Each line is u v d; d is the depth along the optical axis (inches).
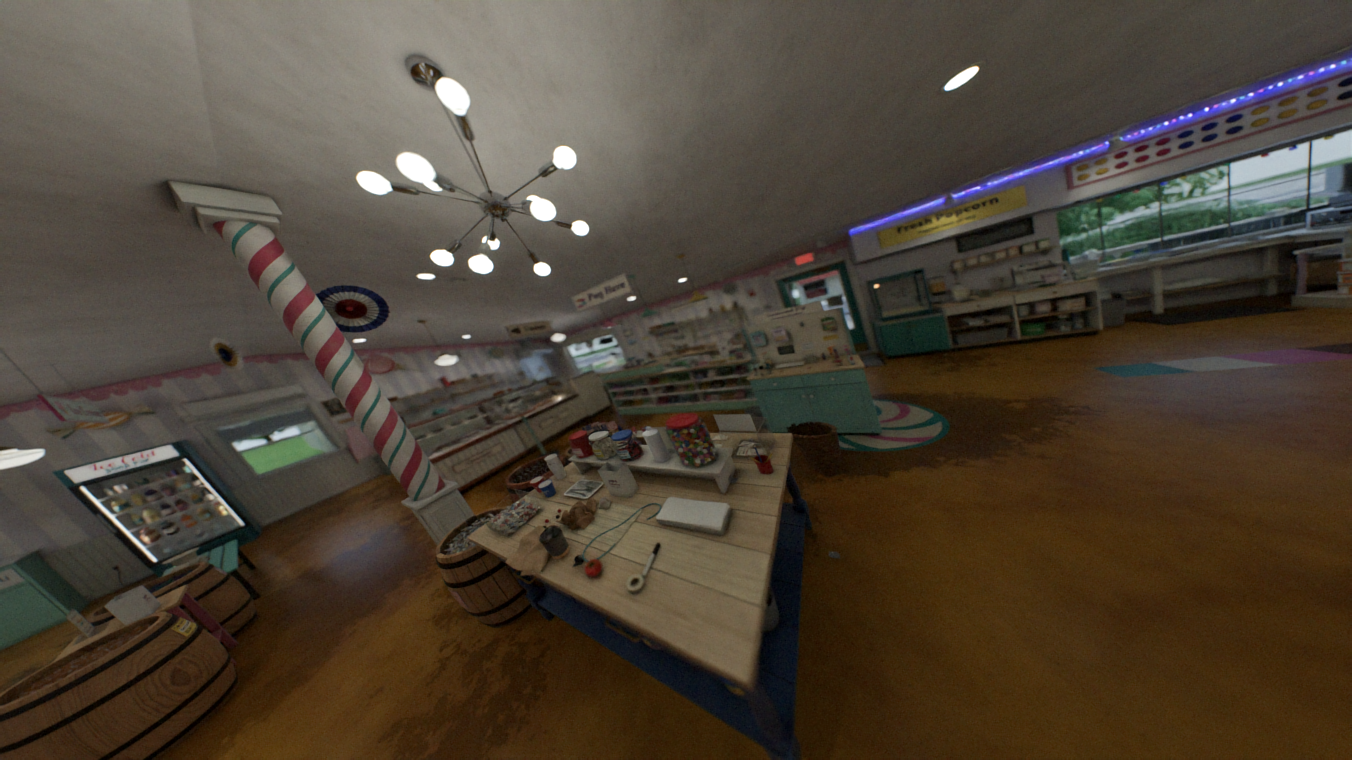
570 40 41.70
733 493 46.08
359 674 58.03
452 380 262.48
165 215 56.84
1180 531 45.35
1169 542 44.30
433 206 71.92
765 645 39.83
